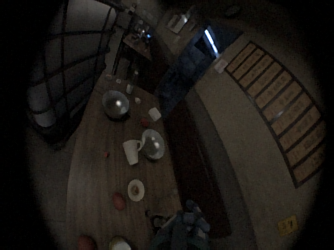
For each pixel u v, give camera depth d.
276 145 0.445
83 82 0.576
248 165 0.595
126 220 0.312
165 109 2.547
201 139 0.984
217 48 3.003
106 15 0.418
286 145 0.375
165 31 2.692
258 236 0.371
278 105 0.445
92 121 0.399
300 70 0.280
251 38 0.626
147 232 0.341
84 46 0.402
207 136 0.944
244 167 0.617
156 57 2.401
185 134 1.071
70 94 0.483
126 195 0.376
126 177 0.423
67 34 0.204
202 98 1.071
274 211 0.348
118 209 0.288
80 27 0.274
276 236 0.267
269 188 0.427
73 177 0.227
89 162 0.311
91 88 0.799
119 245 0.182
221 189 0.725
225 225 0.567
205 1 1.286
